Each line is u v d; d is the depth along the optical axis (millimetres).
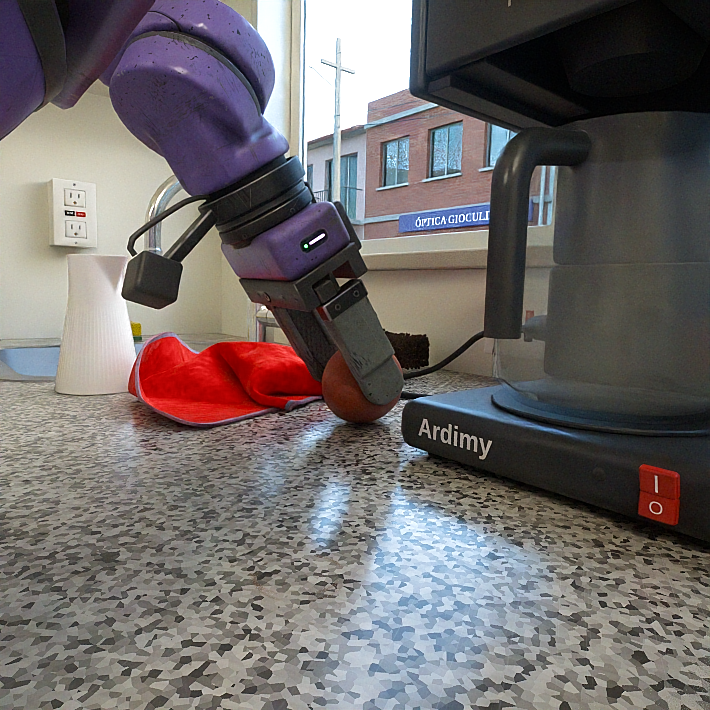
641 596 179
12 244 950
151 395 469
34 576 181
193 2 288
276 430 377
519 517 240
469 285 690
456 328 710
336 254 329
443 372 679
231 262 379
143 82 283
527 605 172
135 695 130
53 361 825
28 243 965
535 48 360
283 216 324
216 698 129
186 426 382
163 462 302
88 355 481
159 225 754
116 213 1053
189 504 245
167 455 315
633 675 141
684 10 219
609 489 230
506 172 223
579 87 303
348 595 175
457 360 711
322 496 258
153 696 129
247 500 251
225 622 159
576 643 153
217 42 287
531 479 260
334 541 212
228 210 316
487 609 169
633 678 140
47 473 280
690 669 144
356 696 131
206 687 133
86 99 1001
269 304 373
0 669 137
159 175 1098
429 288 742
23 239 959
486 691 134
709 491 202
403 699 131
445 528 226
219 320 1213
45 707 125
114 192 1047
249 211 320
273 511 239
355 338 341
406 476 290
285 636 153
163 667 139
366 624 160
